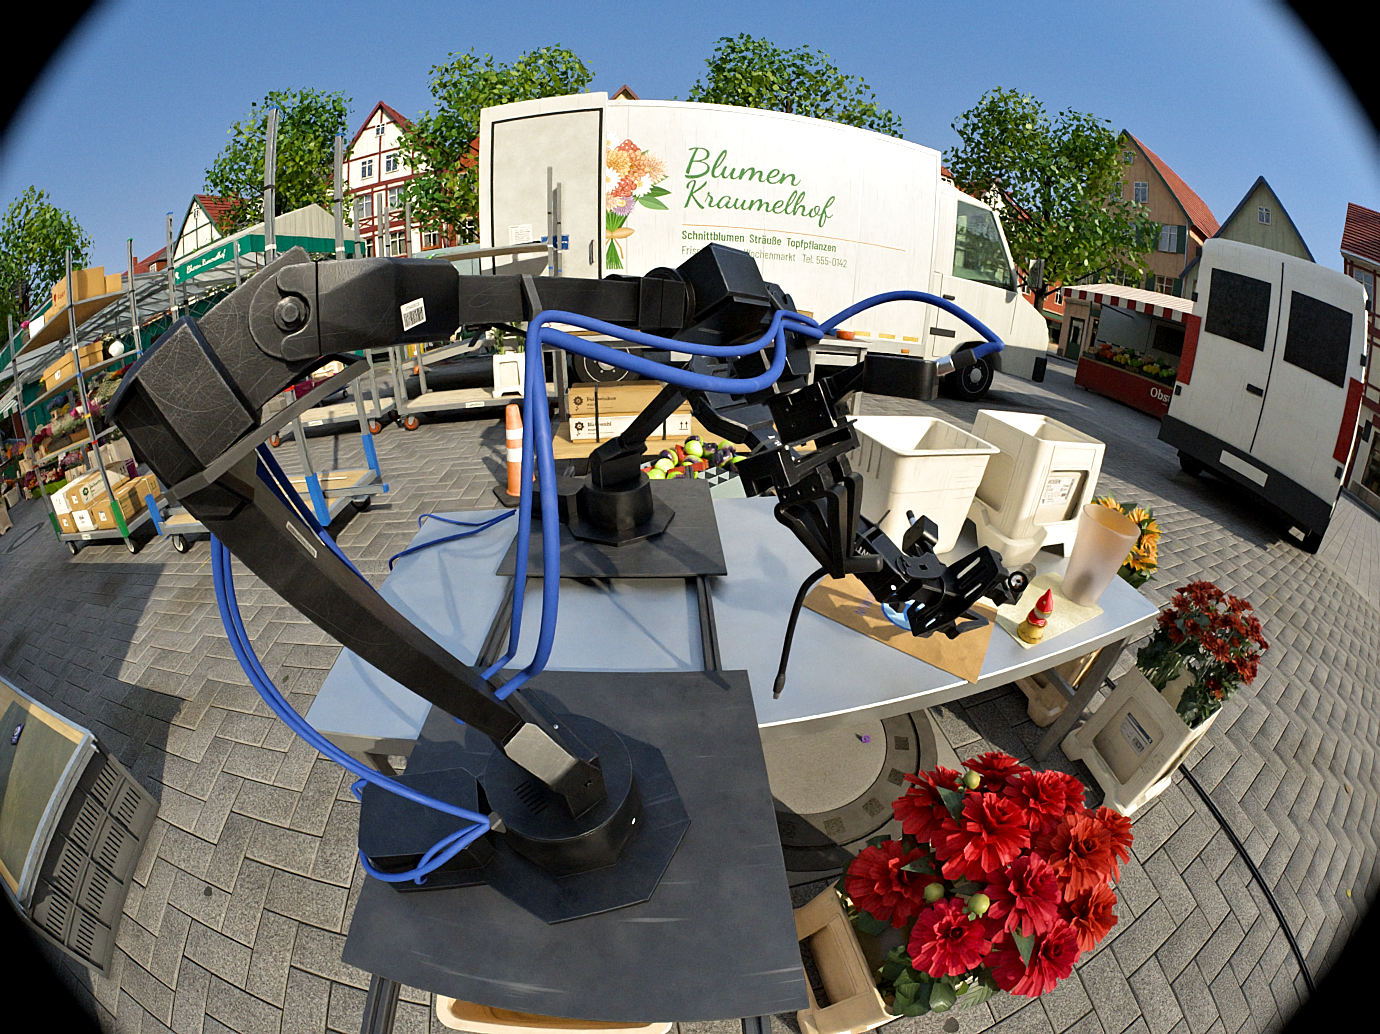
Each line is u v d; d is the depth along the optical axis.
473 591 0.697
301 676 1.053
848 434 0.372
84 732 0.324
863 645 0.609
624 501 0.799
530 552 0.761
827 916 0.448
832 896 0.445
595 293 0.198
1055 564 0.783
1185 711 0.532
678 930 0.269
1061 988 0.361
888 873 0.327
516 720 0.247
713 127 3.074
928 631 0.516
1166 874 0.465
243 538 0.113
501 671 0.517
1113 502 0.933
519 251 3.060
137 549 1.451
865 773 0.926
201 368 0.073
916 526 0.557
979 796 0.331
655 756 0.417
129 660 0.853
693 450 1.951
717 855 0.331
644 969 0.237
